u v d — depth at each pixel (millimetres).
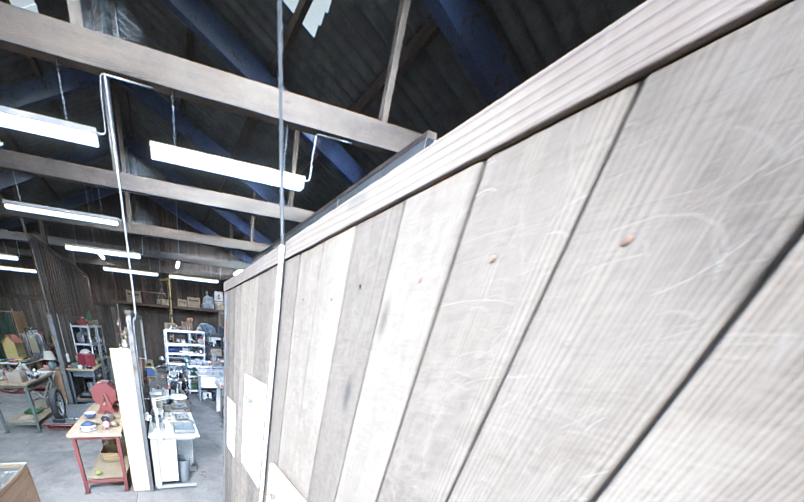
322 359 664
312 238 646
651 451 222
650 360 218
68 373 6929
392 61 2819
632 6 2500
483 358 332
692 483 205
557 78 248
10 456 4448
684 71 194
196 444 5422
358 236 513
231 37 4037
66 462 4385
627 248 224
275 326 870
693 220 196
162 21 4466
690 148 194
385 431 491
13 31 2190
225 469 1989
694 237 196
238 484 1638
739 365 185
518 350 303
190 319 9051
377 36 3478
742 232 180
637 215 218
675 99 198
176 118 5926
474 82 3118
